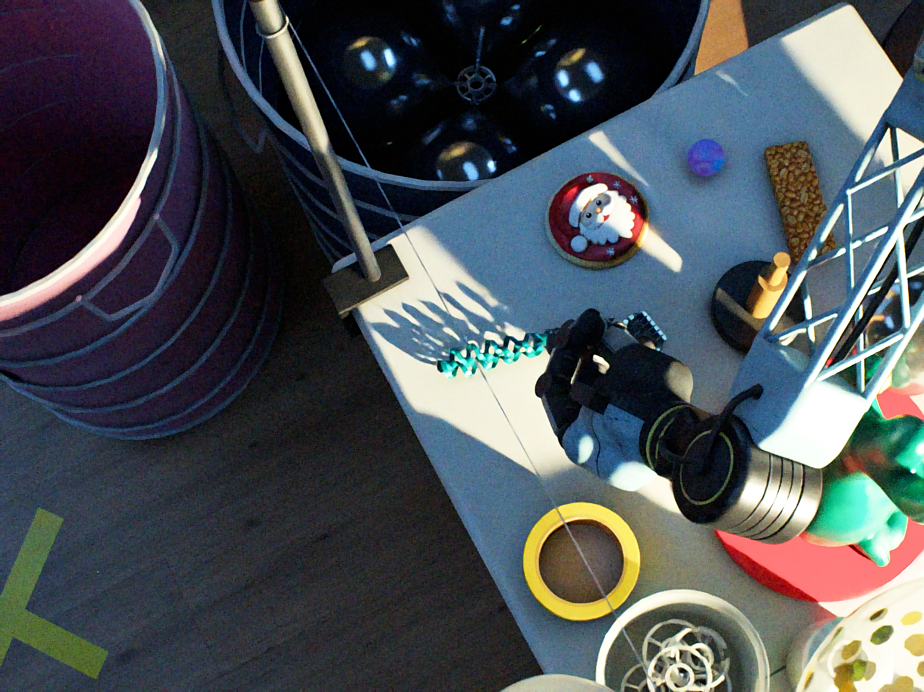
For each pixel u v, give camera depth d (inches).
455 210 53.62
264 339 82.28
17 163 79.30
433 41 79.21
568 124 72.13
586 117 71.67
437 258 53.20
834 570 49.00
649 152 53.74
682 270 52.53
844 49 54.34
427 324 52.60
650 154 53.72
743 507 37.76
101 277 59.42
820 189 52.45
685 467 39.31
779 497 38.14
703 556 49.94
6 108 74.21
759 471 37.67
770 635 49.12
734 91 54.16
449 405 51.81
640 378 43.40
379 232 68.36
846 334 51.58
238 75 61.04
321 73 72.60
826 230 37.81
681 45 72.70
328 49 72.50
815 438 37.78
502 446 51.33
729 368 51.53
